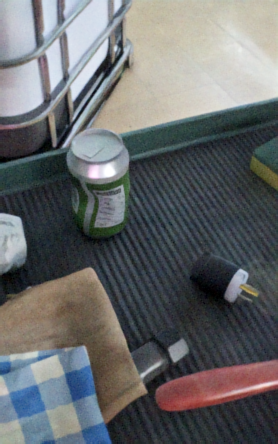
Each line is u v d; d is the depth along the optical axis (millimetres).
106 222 577
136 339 518
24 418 442
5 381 436
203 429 455
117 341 466
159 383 486
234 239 610
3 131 1570
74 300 501
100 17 1867
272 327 530
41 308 494
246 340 519
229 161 704
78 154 530
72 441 437
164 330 489
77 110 1898
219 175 684
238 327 530
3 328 478
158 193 659
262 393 480
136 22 2640
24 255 553
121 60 2152
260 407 470
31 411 445
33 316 489
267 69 2363
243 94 2213
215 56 2424
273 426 457
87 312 497
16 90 1474
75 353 454
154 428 455
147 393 479
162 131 693
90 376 451
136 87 2224
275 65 2391
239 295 537
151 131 685
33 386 447
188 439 449
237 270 532
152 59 2386
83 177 527
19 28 1348
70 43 1666
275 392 481
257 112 741
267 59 2426
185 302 550
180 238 609
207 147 722
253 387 408
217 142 730
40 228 614
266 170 665
